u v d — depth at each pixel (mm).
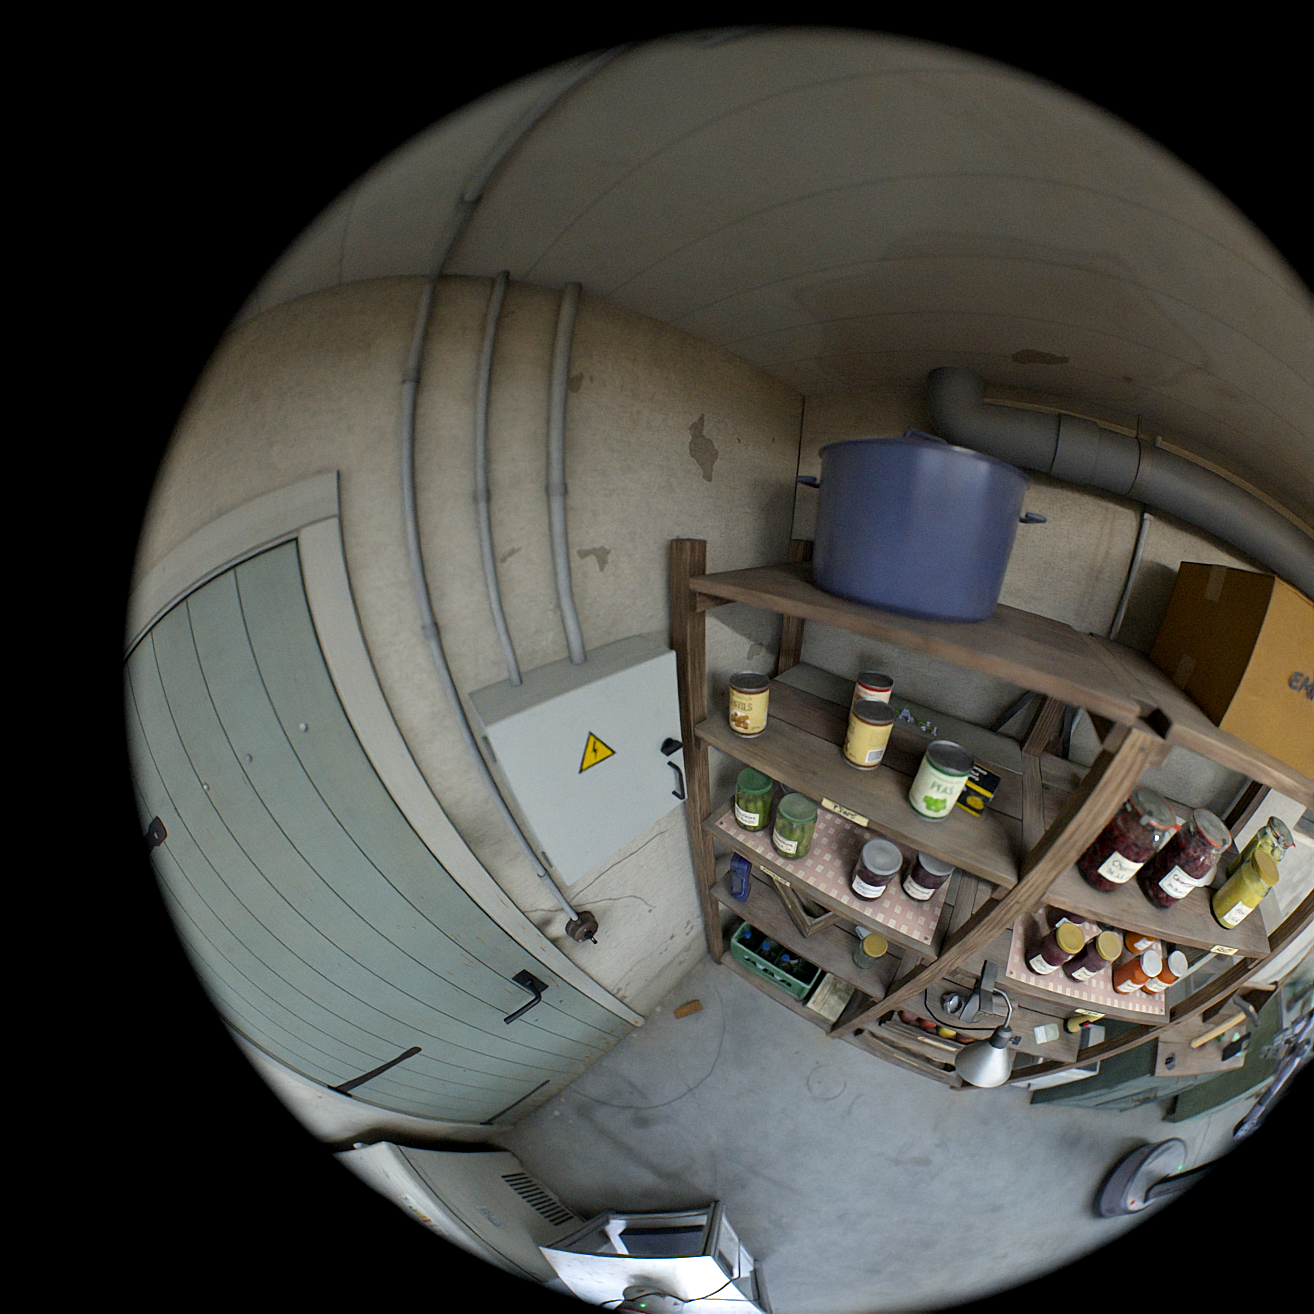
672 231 164
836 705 789
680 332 396
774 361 527
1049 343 258
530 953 518
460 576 307
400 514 218
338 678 192
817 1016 1097
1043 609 609
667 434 478
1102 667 344
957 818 492
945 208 104
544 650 440
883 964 779
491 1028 402
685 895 1036
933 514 353
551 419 308
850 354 464
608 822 504
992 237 121
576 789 434
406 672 275
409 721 288
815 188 109
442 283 106
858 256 205
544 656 443
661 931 972
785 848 712
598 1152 411
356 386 103
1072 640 447
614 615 529
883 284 250
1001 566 402
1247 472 201
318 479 112
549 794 395
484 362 206
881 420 650
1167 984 268
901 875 703
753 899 963
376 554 209
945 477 331
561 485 353
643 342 362
